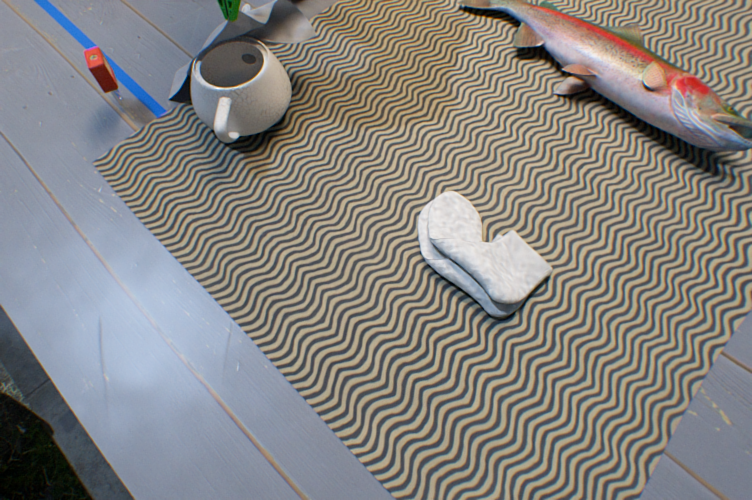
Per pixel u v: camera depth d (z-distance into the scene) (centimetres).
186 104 60.8
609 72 56.7
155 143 57.9
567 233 52.2
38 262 50.8
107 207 54.0
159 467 41.7
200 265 50.6
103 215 53.5
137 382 45.1
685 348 46.3
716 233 52.2
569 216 53.2
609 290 49.2
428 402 44.2
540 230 52.4
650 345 46.4
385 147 57.6
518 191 54.7
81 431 123.5
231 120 53.2
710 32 66.9
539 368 45.6
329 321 47.7
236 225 52.7
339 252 51.2
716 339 46.7
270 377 45.4
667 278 49.7
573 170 56.0
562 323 47.6
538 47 65.5
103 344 46.8
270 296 49.0
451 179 55.5
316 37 66.3
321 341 46.8
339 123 59.3
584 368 45.5
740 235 52.1
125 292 49.3
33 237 52.2
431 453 42.2
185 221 53.0
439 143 57.8
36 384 129.0
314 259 50.8
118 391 44.7
